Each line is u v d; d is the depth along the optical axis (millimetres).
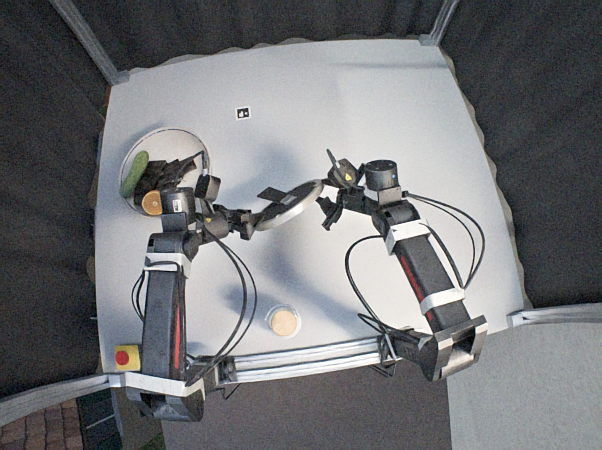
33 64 666
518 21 704
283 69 1107
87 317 862
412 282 523
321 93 1076
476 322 427
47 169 754
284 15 1027
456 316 443
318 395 1575
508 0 713
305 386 1589
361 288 905
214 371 647
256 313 888
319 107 1061
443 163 1006
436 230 947
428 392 1565
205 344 865
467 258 923
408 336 527
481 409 1196
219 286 908
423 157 1011
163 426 1516
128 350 805
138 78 1114
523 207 891
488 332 862
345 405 1559
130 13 855
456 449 1412
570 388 715
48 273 689
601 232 583
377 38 1559
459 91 1089
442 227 949
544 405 811
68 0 733
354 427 1524
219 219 636
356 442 1500
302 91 1079
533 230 836
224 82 1094
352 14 1056
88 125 978
